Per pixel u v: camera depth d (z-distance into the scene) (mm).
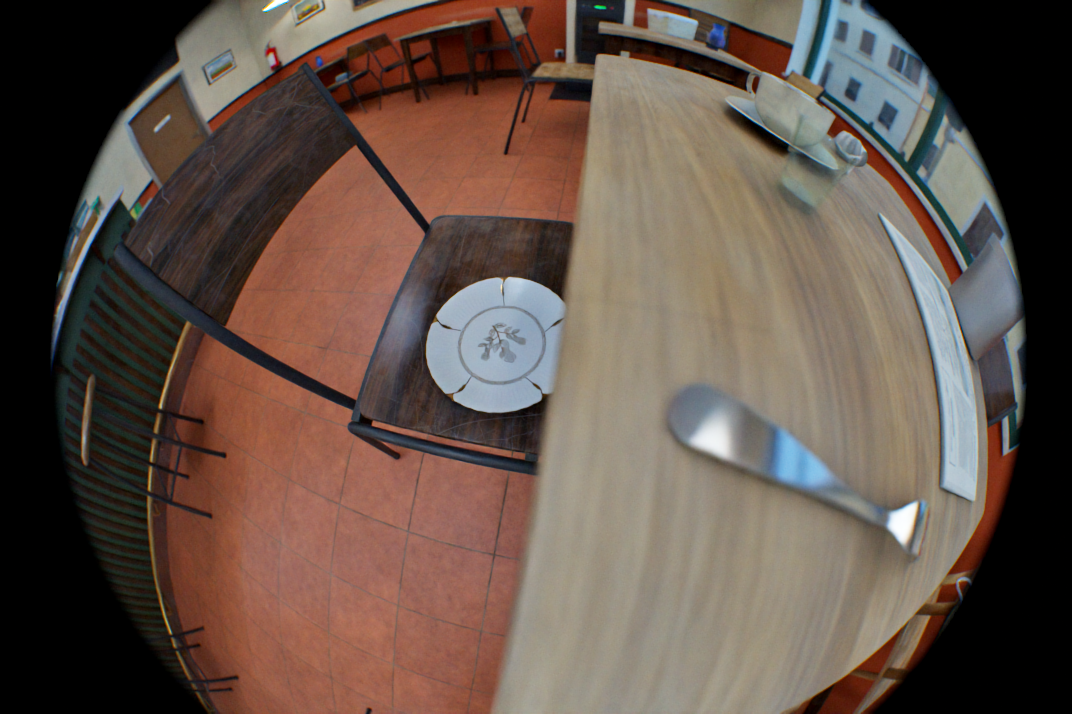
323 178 1500
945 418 63
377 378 405
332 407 861
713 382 91
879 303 106
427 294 461
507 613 620
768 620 55
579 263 111
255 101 159
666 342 97
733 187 137
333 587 617
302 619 541
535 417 380
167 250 122
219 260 196
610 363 94
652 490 78
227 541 615
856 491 68
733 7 853
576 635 61
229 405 858
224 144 150
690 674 50
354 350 943
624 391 90
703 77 284
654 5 1161
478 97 1896
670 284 106
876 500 64
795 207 135
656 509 76
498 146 1449
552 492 79
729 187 137
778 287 107
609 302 103
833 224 133
